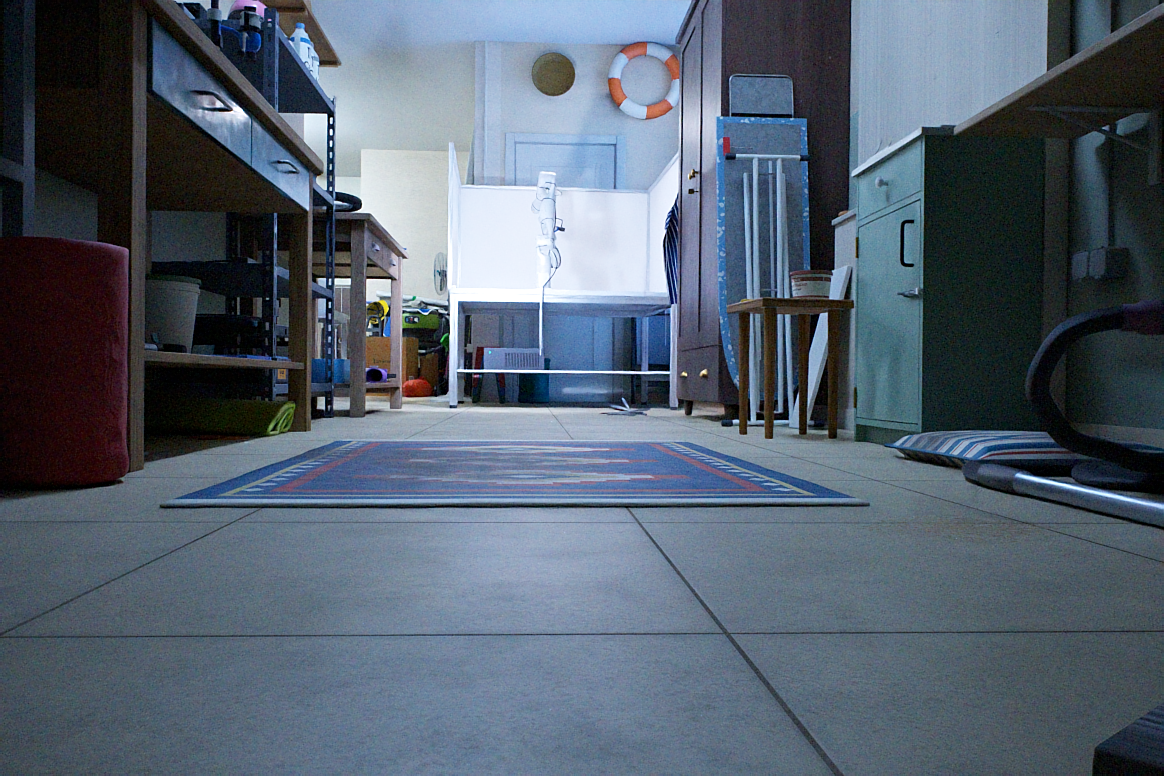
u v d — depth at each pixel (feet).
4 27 4.936
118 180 5.245
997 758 1.353
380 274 16.568
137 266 5.333
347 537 3.187
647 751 1.366
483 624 2.068
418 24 22.024
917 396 7.377
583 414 15.243
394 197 34.117
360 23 21.997
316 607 2.207
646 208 22.079
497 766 1.308
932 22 9.407
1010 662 1.822
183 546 2.987
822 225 12.377
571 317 23.215
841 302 9.088
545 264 18.049
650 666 1.774
